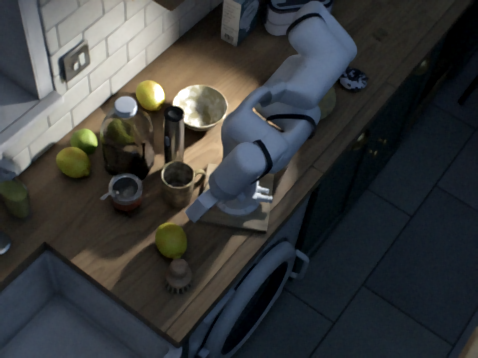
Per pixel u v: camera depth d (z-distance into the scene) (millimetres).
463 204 3098
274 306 2766
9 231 1826
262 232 1882
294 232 2329
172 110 1770
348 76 2166
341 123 2108
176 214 1893
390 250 2943
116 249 1823
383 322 2766
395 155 3214
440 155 3235
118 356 1941
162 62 2182
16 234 1823
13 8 1590
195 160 1993
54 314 1992
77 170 1882
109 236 1842
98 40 1881
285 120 1680
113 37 1931
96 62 1932
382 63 2254
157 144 2013
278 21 2228
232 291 1938
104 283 1769
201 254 1835
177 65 2180
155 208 1898
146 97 2024
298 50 1613
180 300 1761
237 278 1835
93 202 1893
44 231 1834
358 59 2255
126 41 1996
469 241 2998
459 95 3444
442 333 2761
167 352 1770
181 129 1789
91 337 1964
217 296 1775
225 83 2156
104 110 2063
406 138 3273
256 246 1860
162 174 1848
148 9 1999
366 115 2132
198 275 1802
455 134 3309
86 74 1923
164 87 2129
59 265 1849
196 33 2260
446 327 2776
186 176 1908
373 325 2756
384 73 2231
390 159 3200
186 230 1869
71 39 1785
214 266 1819
